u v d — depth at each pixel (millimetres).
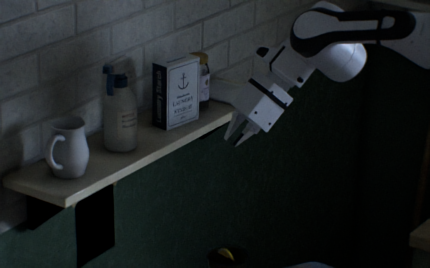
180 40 2789
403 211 3721
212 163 3036
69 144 2354
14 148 2400
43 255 2559
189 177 2962
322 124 3486
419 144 3616
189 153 2936
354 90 3606
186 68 2615
